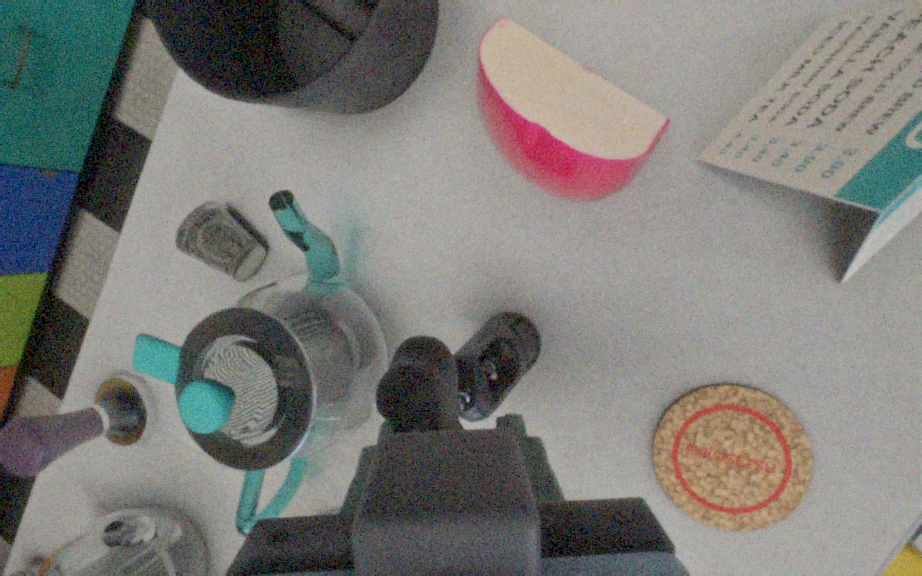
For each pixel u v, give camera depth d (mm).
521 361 303
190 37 310
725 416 322
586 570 104
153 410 446
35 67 1296
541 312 352
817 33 292
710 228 320
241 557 114
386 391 190
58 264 1693
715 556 334
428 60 360
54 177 1469
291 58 380
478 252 361
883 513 306
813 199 304
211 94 410
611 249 337
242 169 408
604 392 345
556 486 153
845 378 306
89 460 476
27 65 1278
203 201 420
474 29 350
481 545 87
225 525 439
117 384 445
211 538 444
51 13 1270
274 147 399
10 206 1404
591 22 330
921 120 188
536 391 357
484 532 87
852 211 299
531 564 88
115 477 469
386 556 87
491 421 368
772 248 311
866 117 214
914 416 298
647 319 334
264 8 369
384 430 197
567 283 346
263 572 110
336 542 117
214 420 259
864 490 308
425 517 88
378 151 376
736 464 322
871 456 306
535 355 344
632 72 325
